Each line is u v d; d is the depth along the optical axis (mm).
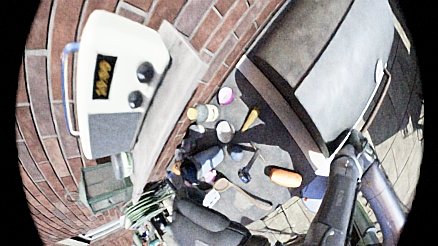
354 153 154
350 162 138
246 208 578
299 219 1141
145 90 177
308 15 231
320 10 201
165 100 207
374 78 145
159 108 218
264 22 494
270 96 504
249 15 403
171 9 224
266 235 1363
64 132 149
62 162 161
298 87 250
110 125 160
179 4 227
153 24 221
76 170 233
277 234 1281
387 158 461
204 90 587
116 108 152
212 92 654
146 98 191
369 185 121
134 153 302
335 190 122
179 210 161
